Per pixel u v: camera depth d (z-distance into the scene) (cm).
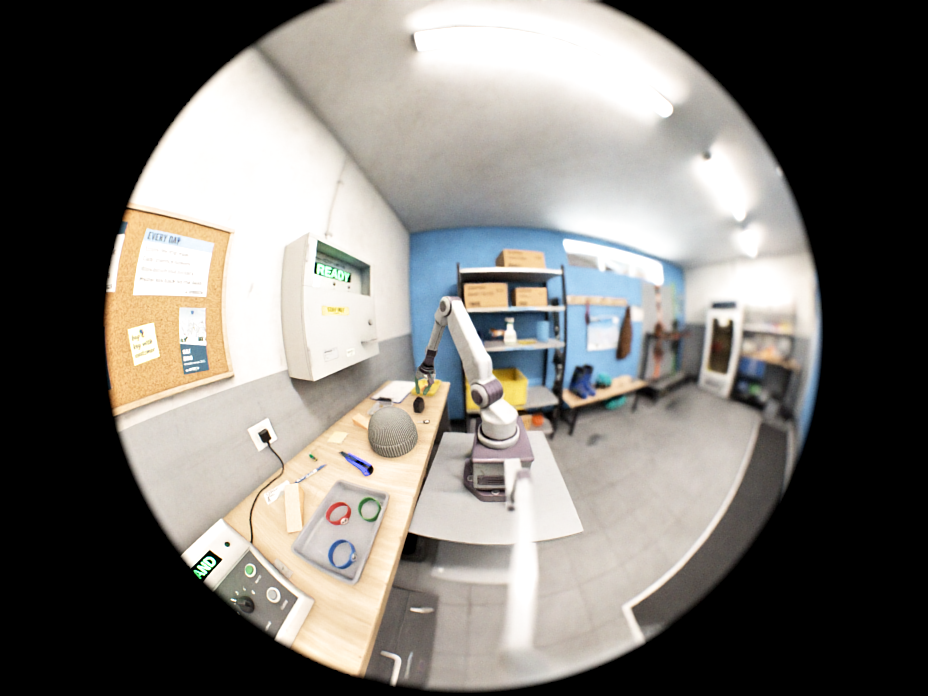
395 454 42.8
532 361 175.9
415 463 41.4
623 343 154.4
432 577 25.5
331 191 46.8
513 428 37.4
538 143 49.6
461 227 162.8
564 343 129.4
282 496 14.1
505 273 133.0
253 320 24.6
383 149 51.1
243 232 15.4
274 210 23.4
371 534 14.7
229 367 15.1
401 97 21.8
